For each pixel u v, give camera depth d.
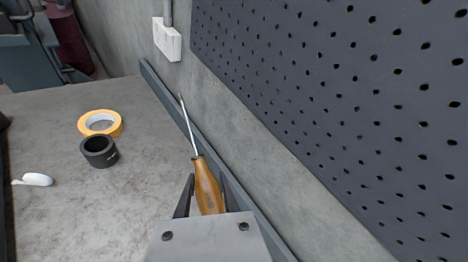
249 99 0.336
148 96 0.735
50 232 0.394
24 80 0.799
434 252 0.195
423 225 0.194
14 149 0.480
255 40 0.277
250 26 0.275
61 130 0.548
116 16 0.900
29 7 0.621
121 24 0.882
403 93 0.169
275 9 0.235
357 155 0.221
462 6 0.129
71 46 1.641
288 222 0.412
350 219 0.284
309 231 0.368
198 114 0.574
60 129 0.549
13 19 0.618
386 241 0.232
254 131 0.389
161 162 0.566
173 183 0.533
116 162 0.529
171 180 0.537
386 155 0.198
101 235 0.413
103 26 1.239
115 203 0.461
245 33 0.288
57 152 0.504
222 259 0.085
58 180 0.461
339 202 0.288
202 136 0.575
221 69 0.368
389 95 0.177
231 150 0.494
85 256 0.384
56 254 0.374
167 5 0.450
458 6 0.130
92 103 0.641
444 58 0.143
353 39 0.184
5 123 0.504
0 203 0.377
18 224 0.388
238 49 0.312
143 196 0.489
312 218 0.348
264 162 0.401
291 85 0.257
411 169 0.185
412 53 0.155
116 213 0.448
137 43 0.795
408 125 0.174
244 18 0.279
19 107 0.560
